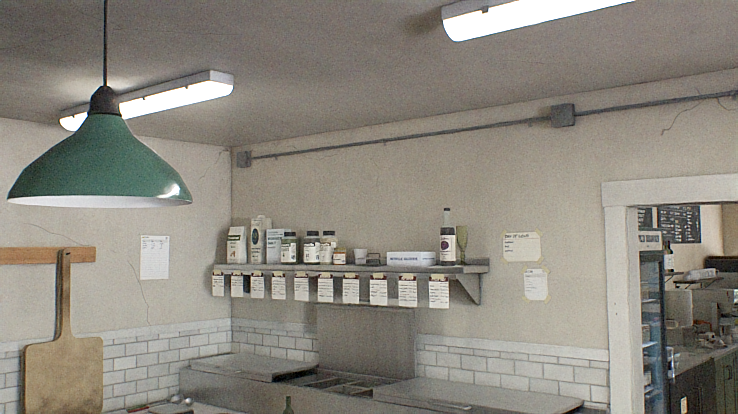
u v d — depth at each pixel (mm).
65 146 1147
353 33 2305
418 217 3804
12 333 3669
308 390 3695
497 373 3460
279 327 4459
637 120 3068
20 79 2868
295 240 4151
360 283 4050
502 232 3468
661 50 2550
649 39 2411
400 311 3742
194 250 4574
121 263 4169
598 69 2815
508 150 3468
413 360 3724
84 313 3977
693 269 7725
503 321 3450
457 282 3629
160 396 4329
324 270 3909
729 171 2824
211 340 4645
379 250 3969
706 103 2890
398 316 3789
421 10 2088
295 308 4383
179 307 4465
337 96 3260
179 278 4476
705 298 7251
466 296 3591
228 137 4417
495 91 3193
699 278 7328
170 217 4445
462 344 3587
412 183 3838
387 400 3363
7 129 3698
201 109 3525
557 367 3261
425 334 3742
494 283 3490
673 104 2973
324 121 3899
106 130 1189
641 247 4608
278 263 4235
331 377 4056
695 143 2911
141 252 4272
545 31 2307
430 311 3730
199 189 4627
